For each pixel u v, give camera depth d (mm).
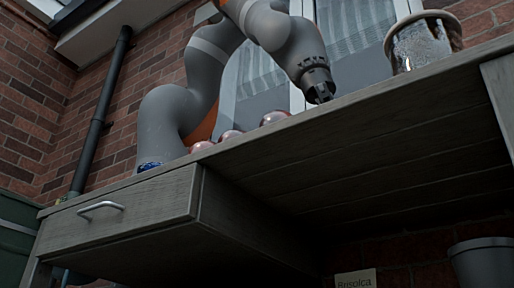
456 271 533
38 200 2296
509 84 470
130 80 2320
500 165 716
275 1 1074
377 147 680
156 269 955
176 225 717
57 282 1783
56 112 2655
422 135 645
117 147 2038
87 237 833
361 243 1033
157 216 728
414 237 961
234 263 890
